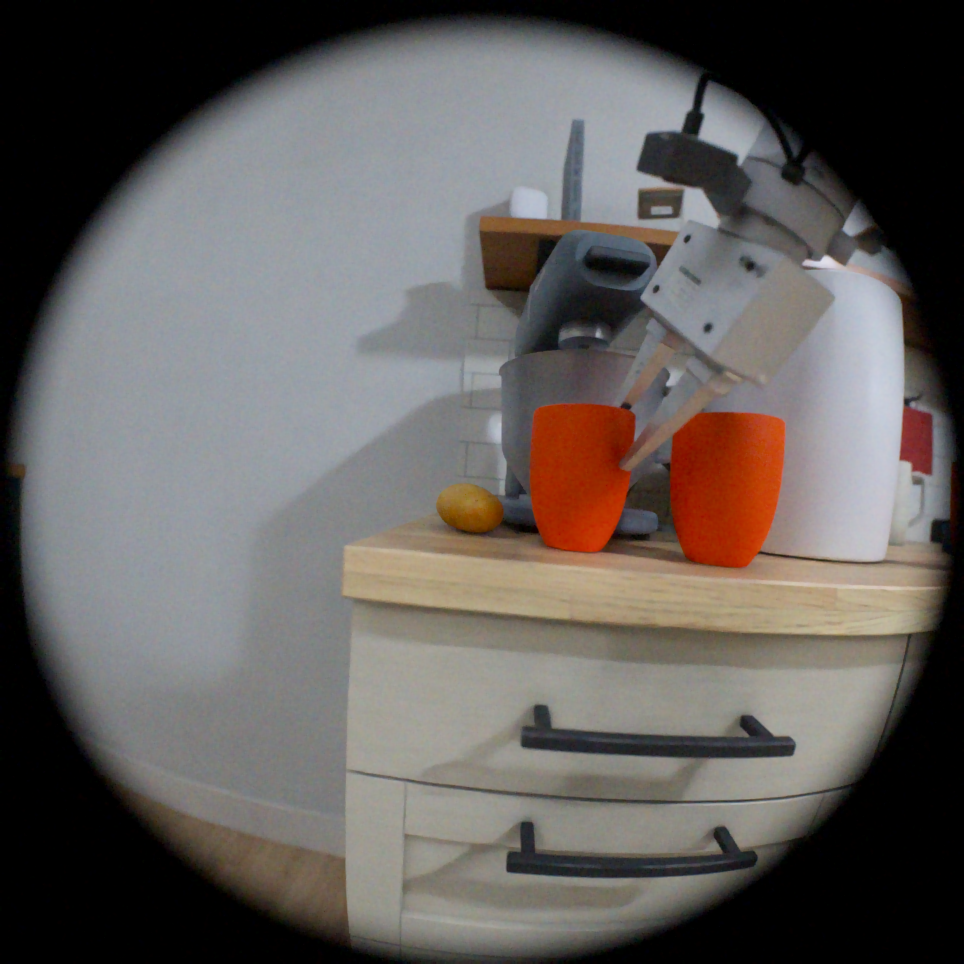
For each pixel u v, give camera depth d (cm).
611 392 44.2
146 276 95.3
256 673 94.2
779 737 25.6
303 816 92.6
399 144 90.9
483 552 30.3
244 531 94.0
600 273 44.7
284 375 93.0
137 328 95.5
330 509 92.6
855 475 37.7
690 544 33.1
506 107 89.2
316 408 92.6
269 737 94.2
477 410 89.4
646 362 32.1
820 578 28.8
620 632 29.7
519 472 51.9
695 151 19.2
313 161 92.2
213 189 94.0
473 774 30.5
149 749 96.7
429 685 30.6
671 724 29.6
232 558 94.2
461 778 30.6
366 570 28.6
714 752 25.2
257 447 93.5
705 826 29.4
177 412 94.8
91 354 96.5
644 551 38.2
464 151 89.9
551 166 88.7
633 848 29.8
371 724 31.0
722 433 30.3
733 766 29.3
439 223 90.5
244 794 94.8
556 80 88.3
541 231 67.2
